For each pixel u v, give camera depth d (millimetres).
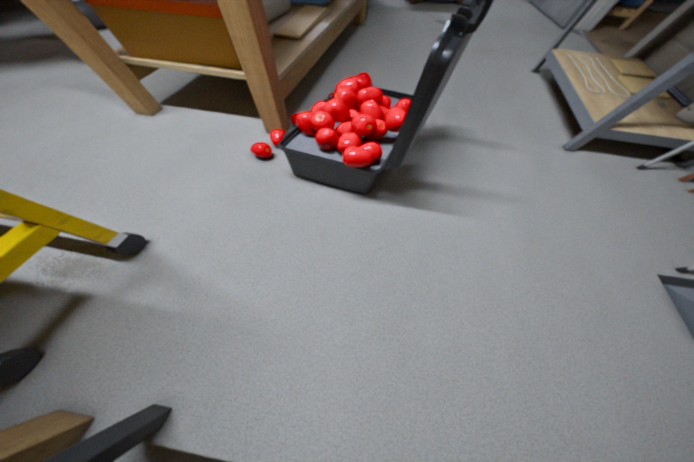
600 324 510
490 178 756
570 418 415
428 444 386
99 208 615
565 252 611
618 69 1024
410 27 1536
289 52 781
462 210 674
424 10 1767
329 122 560
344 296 517
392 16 1647
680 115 806
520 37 1534
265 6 876
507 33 1566
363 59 1219
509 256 595
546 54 1152
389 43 1361
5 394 394
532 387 438
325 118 552
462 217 659
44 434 325
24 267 517
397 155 479
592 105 834
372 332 478
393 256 579
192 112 877
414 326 489
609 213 696
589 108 821
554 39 1546
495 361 460
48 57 1060
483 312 512
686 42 957
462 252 595
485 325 497
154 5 564
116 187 657
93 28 625
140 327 462
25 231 353
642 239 647
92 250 548
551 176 776
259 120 870
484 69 1225
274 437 381
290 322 481
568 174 786
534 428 404
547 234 641
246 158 751
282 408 402
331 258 567
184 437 376
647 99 648
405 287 535
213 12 561
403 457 375
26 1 542
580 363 465
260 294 510
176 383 414
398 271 557
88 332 452
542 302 532
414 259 577
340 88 599
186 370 426
